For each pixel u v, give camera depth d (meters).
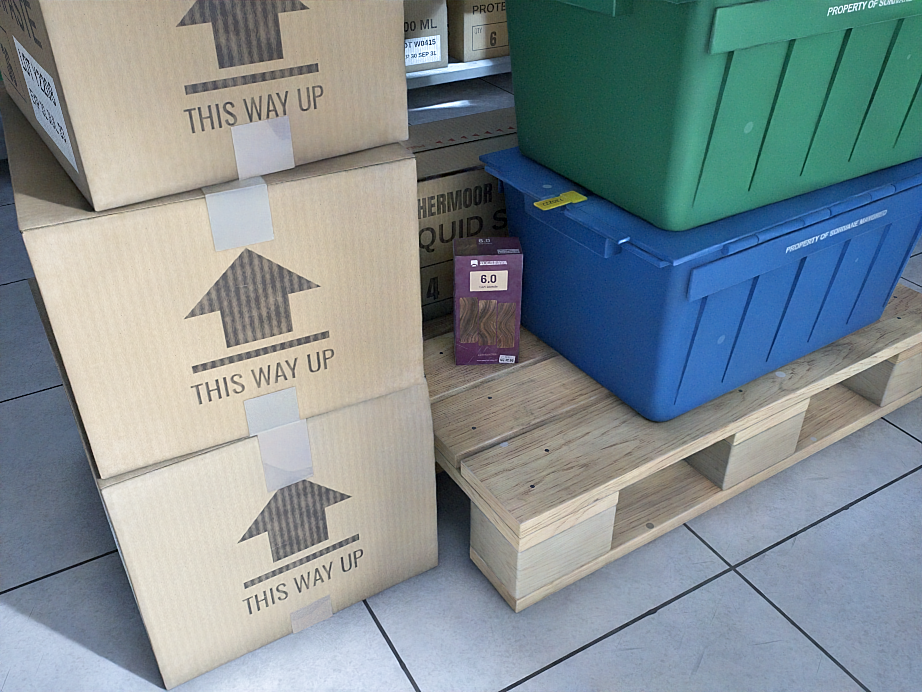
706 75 0.764
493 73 2.534
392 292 0.762
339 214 0.698
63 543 1.047
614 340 1.007
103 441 0.702
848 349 1.142
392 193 0.711
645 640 0.921
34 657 0.908
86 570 1.010
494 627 0.937
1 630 0.938
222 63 0.611
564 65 0.919
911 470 1.149
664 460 0.968
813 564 1.010
